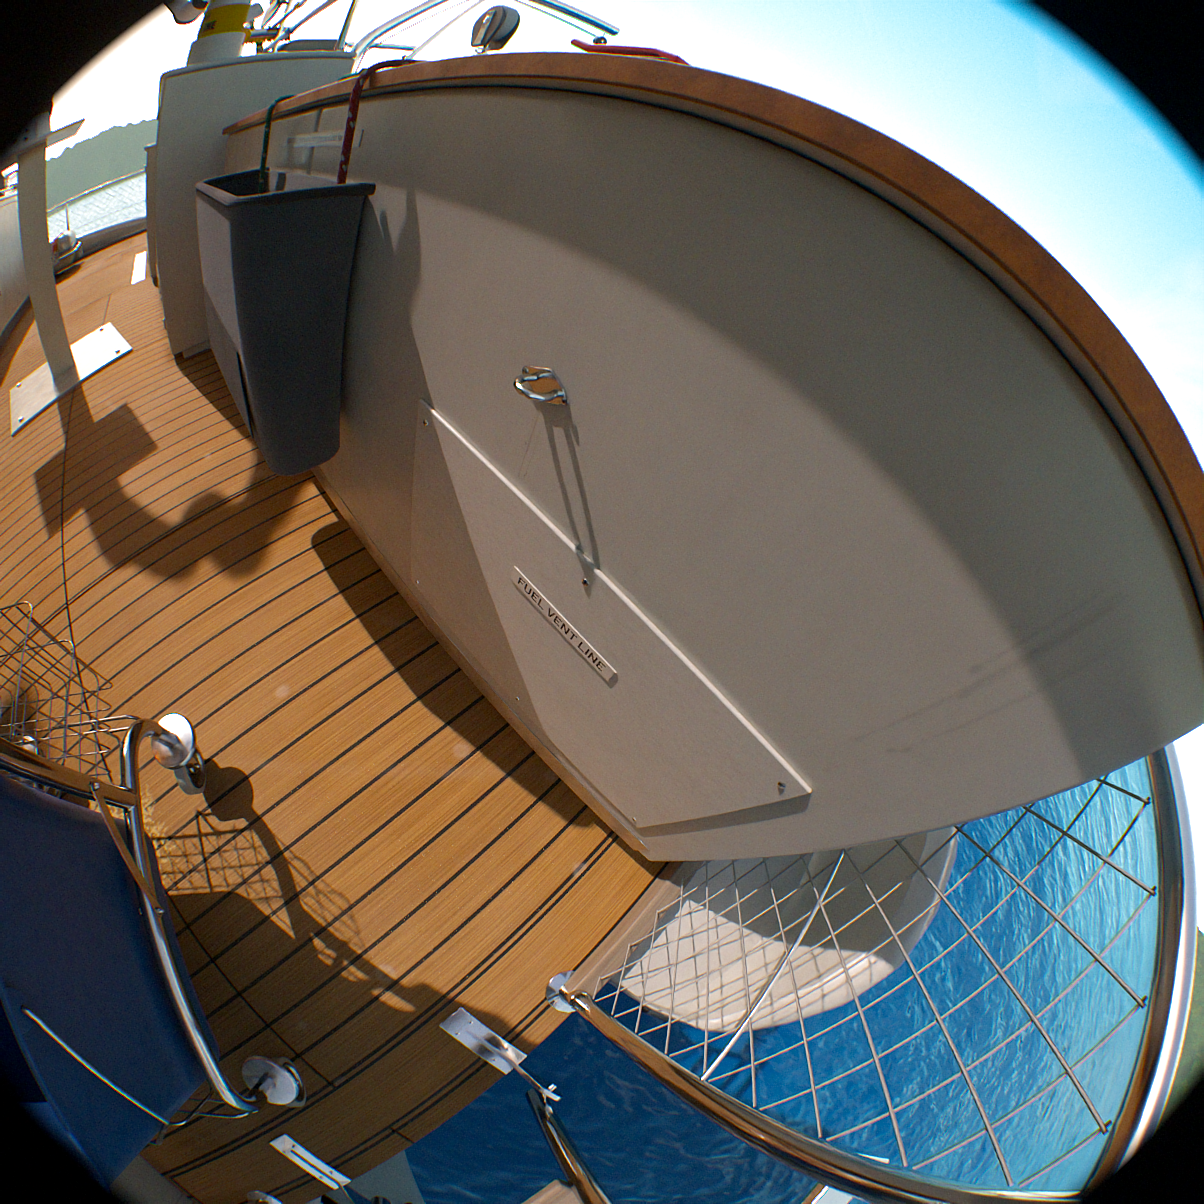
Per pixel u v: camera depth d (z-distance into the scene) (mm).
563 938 482
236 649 503
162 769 373
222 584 534
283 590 576
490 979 420
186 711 427
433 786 532
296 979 324
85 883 124
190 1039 129
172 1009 142
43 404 412
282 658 529
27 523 343
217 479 608
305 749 486
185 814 364
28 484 359
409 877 459
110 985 89
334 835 448
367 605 623
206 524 562
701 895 578
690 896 573
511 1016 399
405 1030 341
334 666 557
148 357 656
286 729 486
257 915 347
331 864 427
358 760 510
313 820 445
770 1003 422
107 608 413
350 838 454
